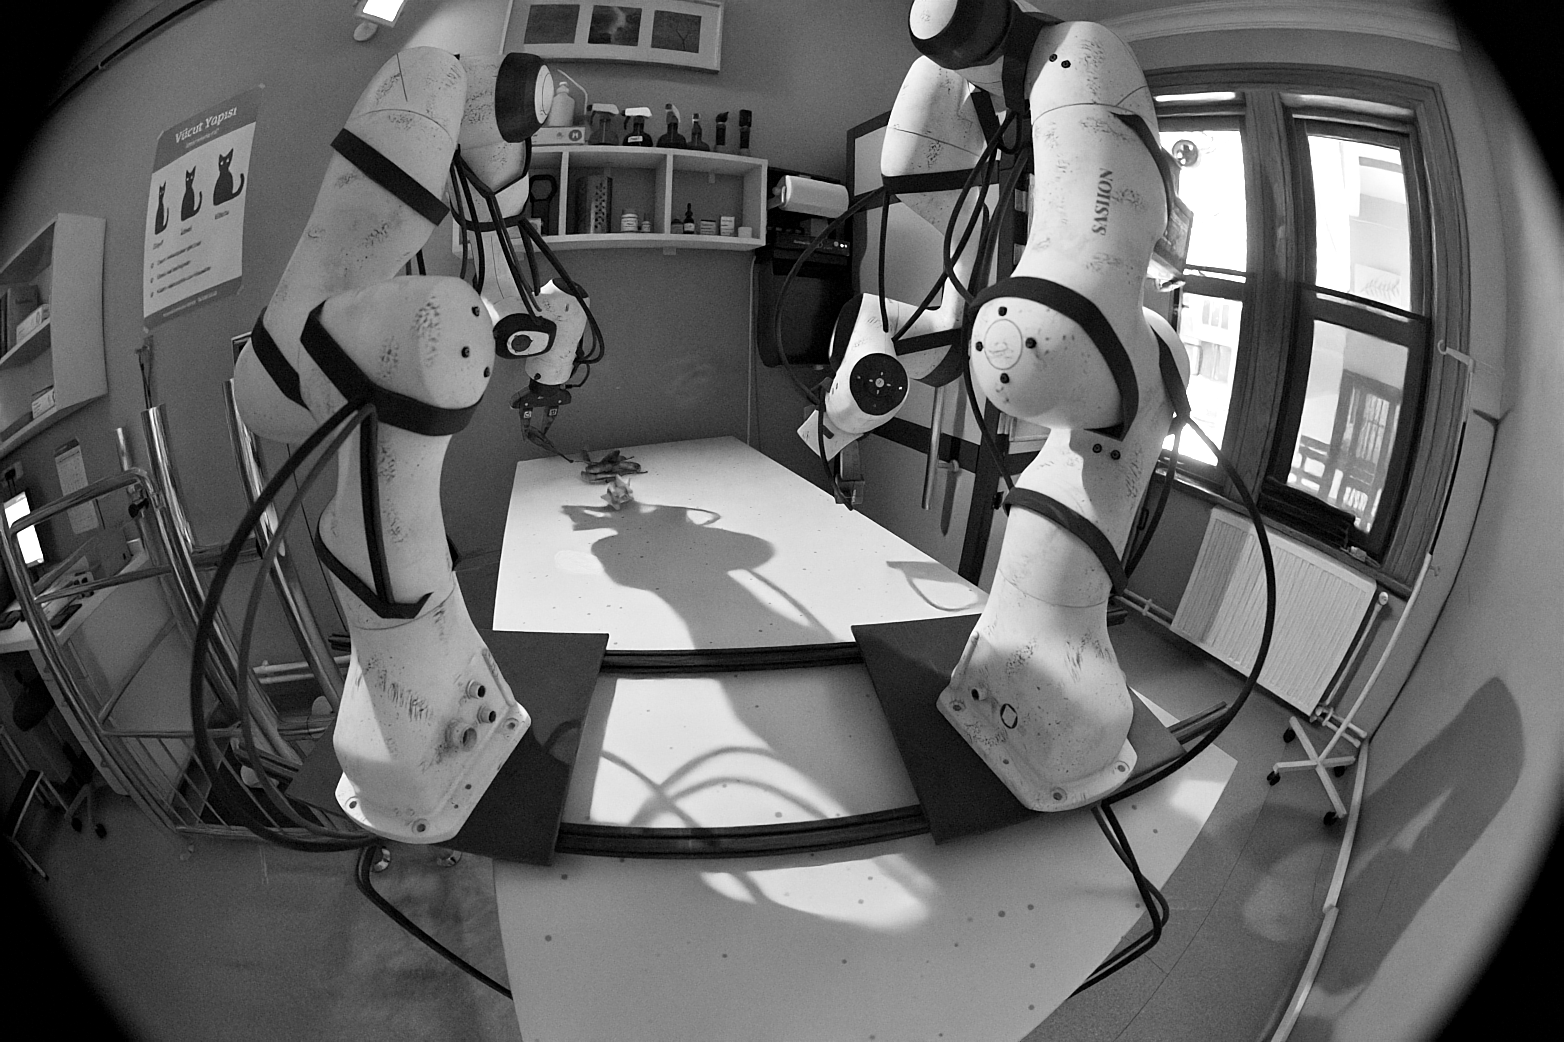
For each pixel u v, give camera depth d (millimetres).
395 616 273
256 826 100
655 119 1106
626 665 500
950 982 201
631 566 729
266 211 638
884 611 633
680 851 294
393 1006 417
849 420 587
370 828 231
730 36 1061
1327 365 968
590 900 256
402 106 195
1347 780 728
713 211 1304
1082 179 237
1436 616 525
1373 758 633
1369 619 831
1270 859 656
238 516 869
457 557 363
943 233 477
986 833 315
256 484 458
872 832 309
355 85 622
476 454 1247
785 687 494
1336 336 898
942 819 310
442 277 233
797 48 1160
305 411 212
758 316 1442
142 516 311
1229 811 880
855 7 1148
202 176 427
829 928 250
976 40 240
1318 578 1002
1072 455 354
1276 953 384
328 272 214
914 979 207
